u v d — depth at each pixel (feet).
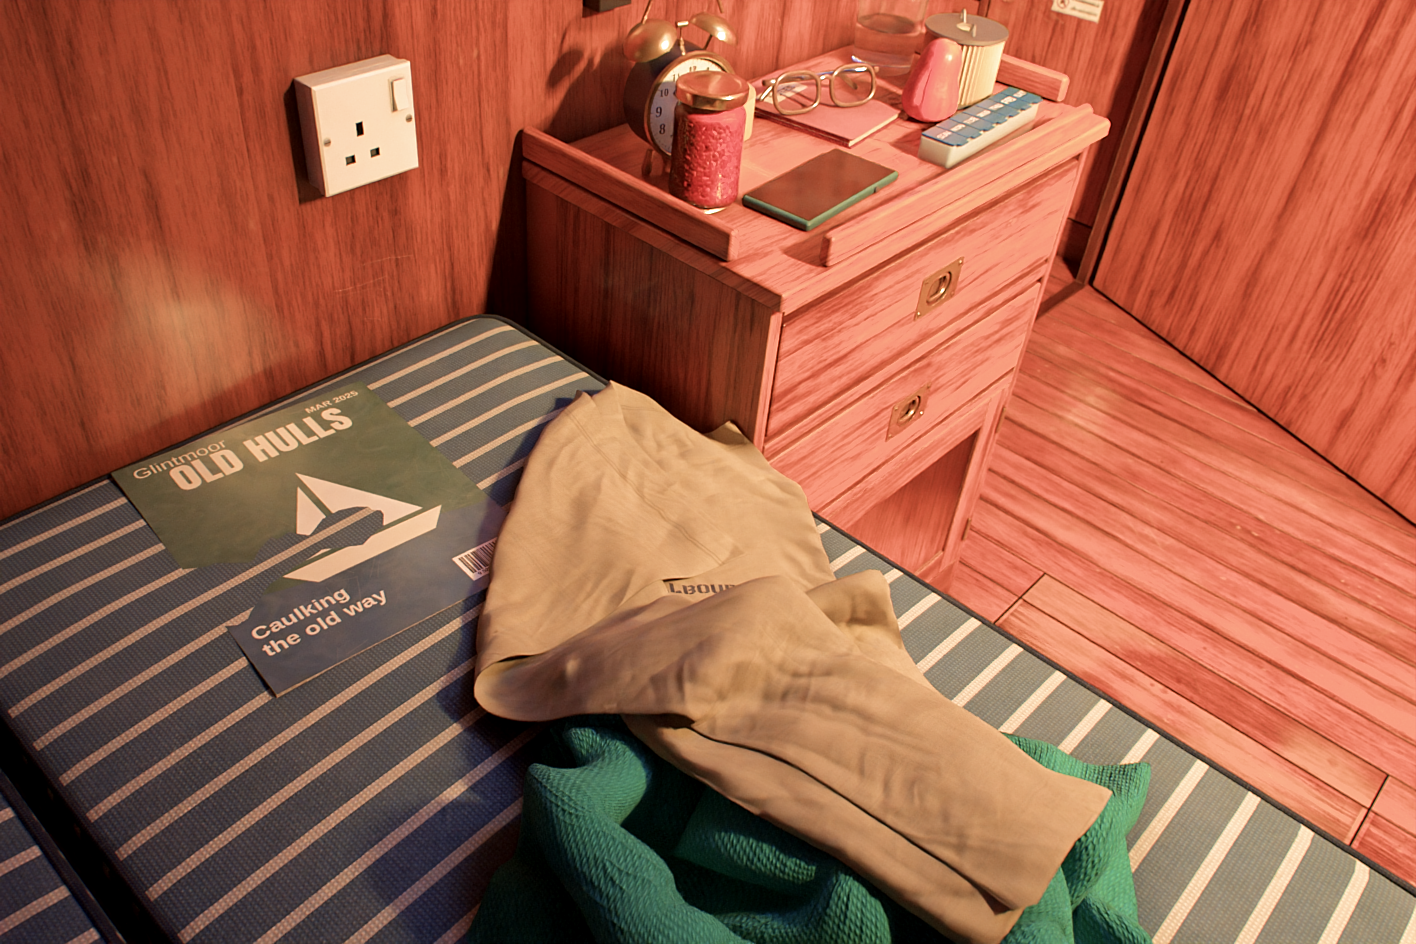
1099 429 6.590
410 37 2.937
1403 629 5.495
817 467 3.657
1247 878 2.175
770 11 3.953
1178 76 6.809
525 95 3.318
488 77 3.187
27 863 2.055
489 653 2.355
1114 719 2.475
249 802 2.154
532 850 2.060
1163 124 6.986
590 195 3.265
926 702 2.023
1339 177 6.027
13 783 2.536
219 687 2.347
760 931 1.847
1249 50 6.343
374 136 2.892
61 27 2.319
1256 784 4.733
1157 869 2.169
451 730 2.288
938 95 3.717
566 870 1.836
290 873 2.052
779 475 3.084
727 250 2.974
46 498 2.811
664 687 2.040
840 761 1.920
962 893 1.775
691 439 3.115
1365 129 5.842
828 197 3.276
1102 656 5.227
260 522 2.734
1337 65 5.902
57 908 1.994
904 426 4.021
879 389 3.729
